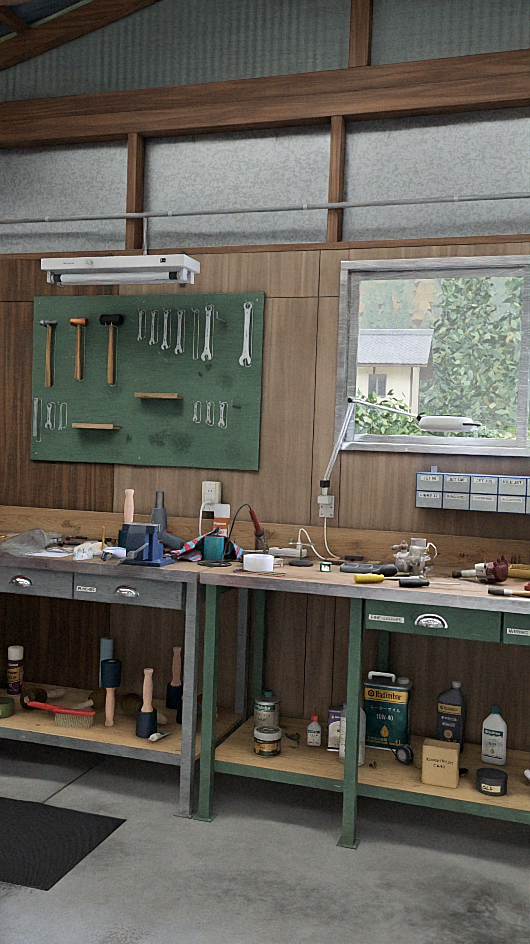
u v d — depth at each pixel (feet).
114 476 12.608
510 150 11.063
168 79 12.524
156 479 12.402
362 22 11.389
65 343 12.746
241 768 10.051
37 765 11.534
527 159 11.003
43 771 11.339
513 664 10.934
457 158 11.267
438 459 11.156
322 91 11.575
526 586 9.414
